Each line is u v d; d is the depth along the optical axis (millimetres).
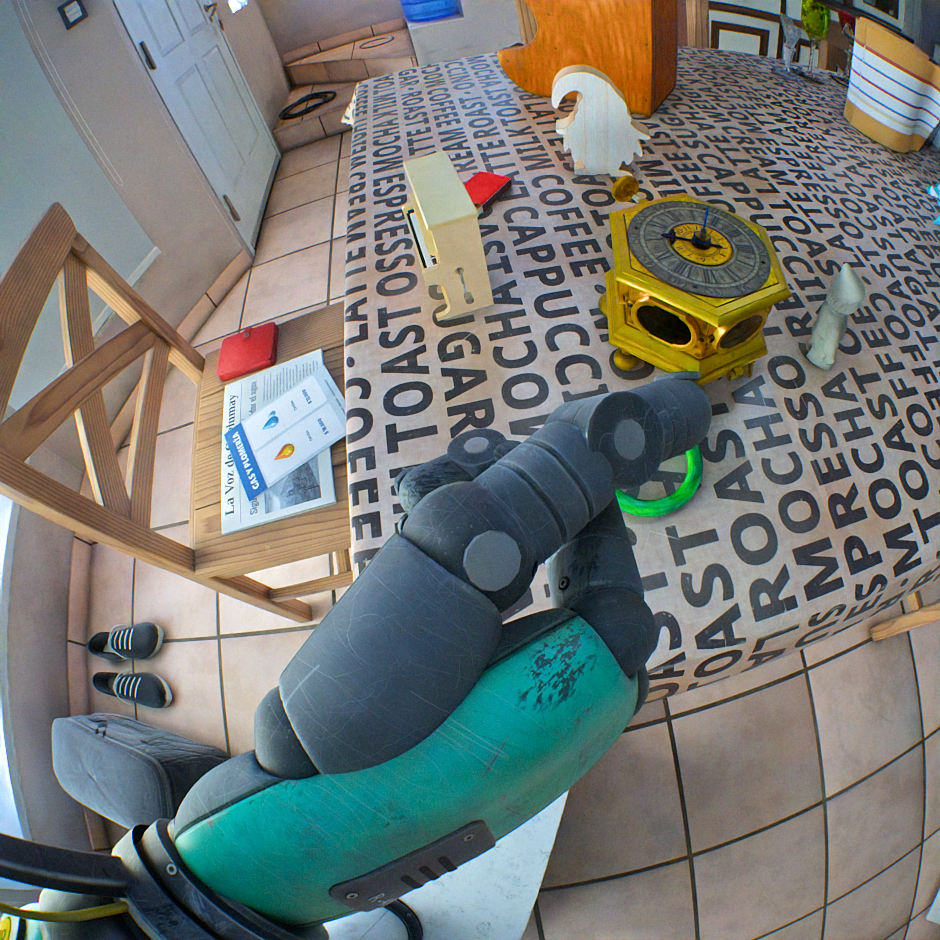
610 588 114
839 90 578
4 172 627
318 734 86
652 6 361
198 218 1396
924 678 784
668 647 272
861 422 308
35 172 728
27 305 438
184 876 70
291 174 2002
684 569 291
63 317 531
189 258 1441
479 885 578
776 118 509
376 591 98
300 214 1811
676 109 525
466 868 594
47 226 470
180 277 1442
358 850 79
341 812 80
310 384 804
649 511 300
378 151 546
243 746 994
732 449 318
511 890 568
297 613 1037
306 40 2065
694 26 650
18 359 420
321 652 94
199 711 1041
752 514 297
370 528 331
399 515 333
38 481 433
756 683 898
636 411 116
